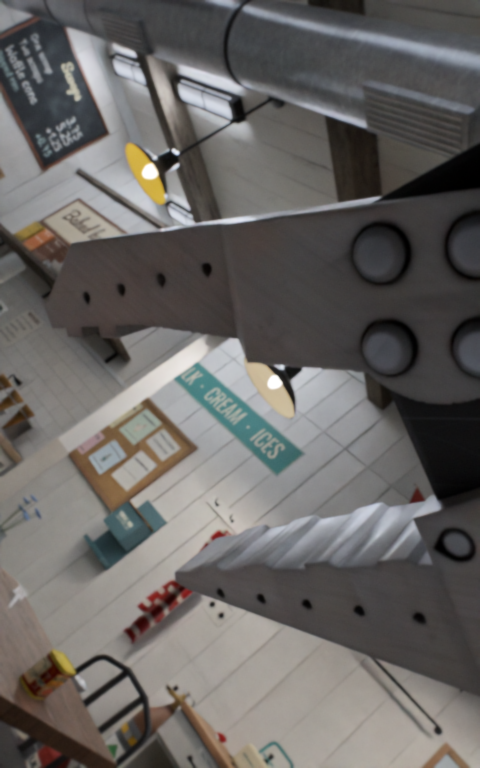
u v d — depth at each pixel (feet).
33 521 14.005
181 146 14.146
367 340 0.225
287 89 7.506
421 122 6.036
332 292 0.232
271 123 11.587
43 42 14.324
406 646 0.308
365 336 0.227
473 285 0.203
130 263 0.335
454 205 0.199
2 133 14.796
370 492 12.545
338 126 9.228
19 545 13.672
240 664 10.963
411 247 0.210
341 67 6.670
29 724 4.136
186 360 11.191
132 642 11.560
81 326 0.380
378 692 10.177
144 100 15.305
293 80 7.302
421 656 0.304
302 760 9.803
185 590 11.755
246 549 0.399
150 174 10.173
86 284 0.365
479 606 0.252
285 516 12.636
